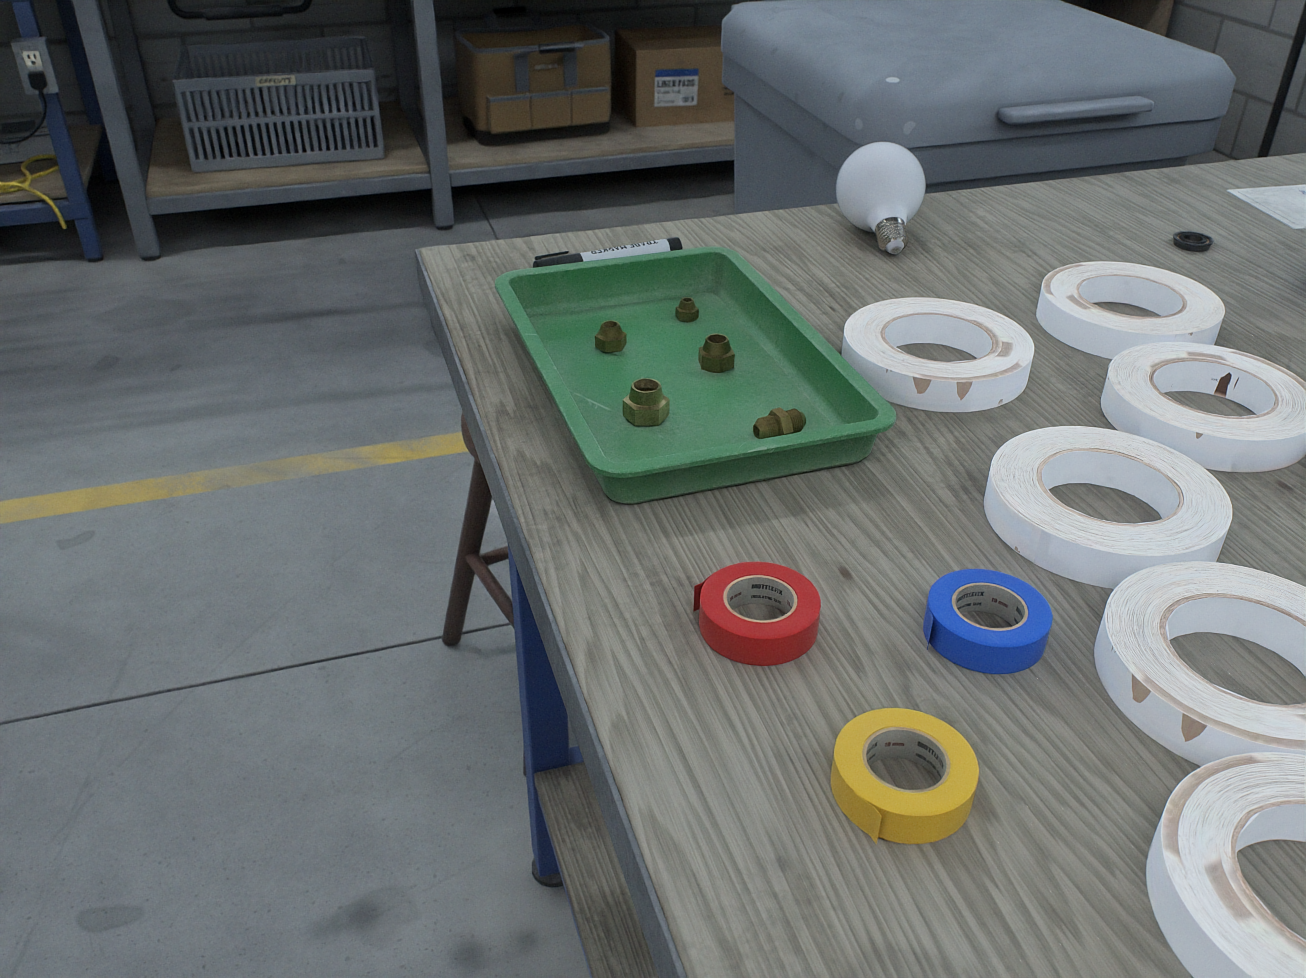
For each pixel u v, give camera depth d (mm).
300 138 3112
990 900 459
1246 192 1145
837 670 568
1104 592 621
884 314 851
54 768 1548
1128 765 518
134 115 3424
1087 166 1306
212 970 1303
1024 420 772
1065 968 434
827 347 782
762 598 607
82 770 1546
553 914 1368
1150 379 771
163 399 2377
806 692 555
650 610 605
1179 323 843
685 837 483
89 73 3269
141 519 2025
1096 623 600
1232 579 593
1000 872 470
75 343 2582
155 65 3370
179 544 1966
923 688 558
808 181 1388
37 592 1856
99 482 2120
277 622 1800
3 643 1754
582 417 701
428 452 2217
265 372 2478
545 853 1366
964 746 502
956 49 1271
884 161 995
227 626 1791
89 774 1540
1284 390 760
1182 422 724
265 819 1481
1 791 1515
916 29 1350
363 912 1368
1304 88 3442
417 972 1303
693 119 3401
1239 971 409
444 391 2416
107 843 1447
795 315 823
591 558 641
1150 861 466
